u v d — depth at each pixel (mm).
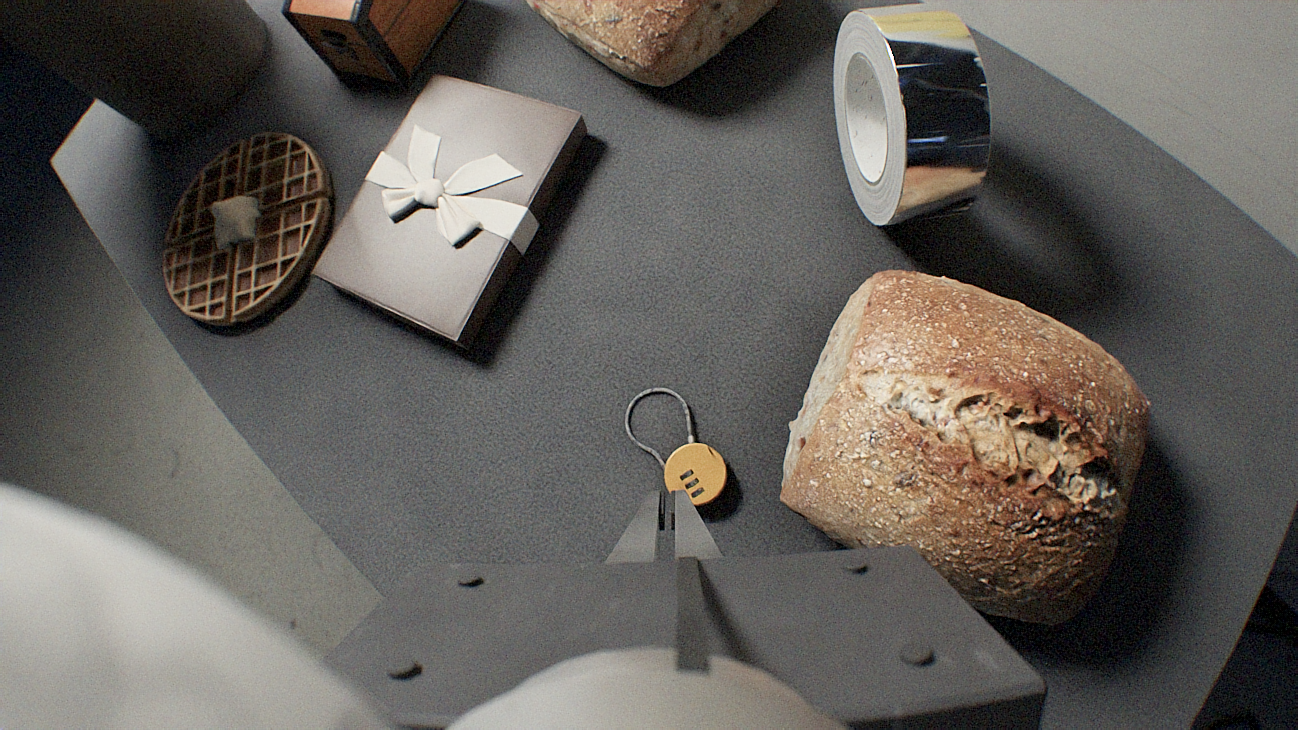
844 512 302
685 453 374
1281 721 823
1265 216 399
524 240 422
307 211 454
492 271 405
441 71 489
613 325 411
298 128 498
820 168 420
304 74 515
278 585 1177
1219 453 333
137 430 1323
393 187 429
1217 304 357
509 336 419
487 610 134
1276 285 352
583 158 447
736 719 63
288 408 429
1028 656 324
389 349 429
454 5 496
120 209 515
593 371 405
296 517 1209
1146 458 341
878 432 291
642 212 429
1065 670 318
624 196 434
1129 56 396
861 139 390
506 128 433
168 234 470
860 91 377
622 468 387
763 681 85
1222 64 336
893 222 350
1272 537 312
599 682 70
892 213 339
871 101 382
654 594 140
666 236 422
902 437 282
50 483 1331
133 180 522
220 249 455
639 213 429
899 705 90
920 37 289
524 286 427
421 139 440
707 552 189
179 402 1322
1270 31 286
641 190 434
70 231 1549
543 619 129
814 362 388
